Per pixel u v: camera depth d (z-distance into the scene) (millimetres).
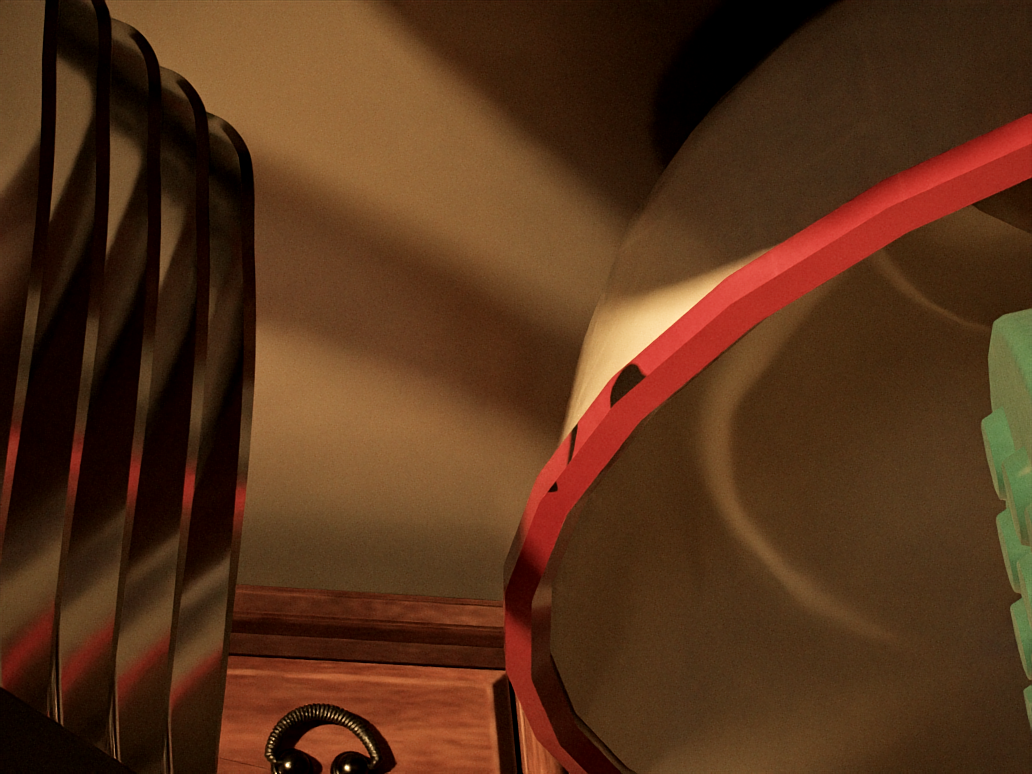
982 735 340
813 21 247
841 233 214
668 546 312
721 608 321
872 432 330
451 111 289
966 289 321
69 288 206
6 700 181
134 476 206
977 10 226
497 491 356
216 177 237
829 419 325
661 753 306
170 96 233
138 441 208
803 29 247
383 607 353
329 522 359
